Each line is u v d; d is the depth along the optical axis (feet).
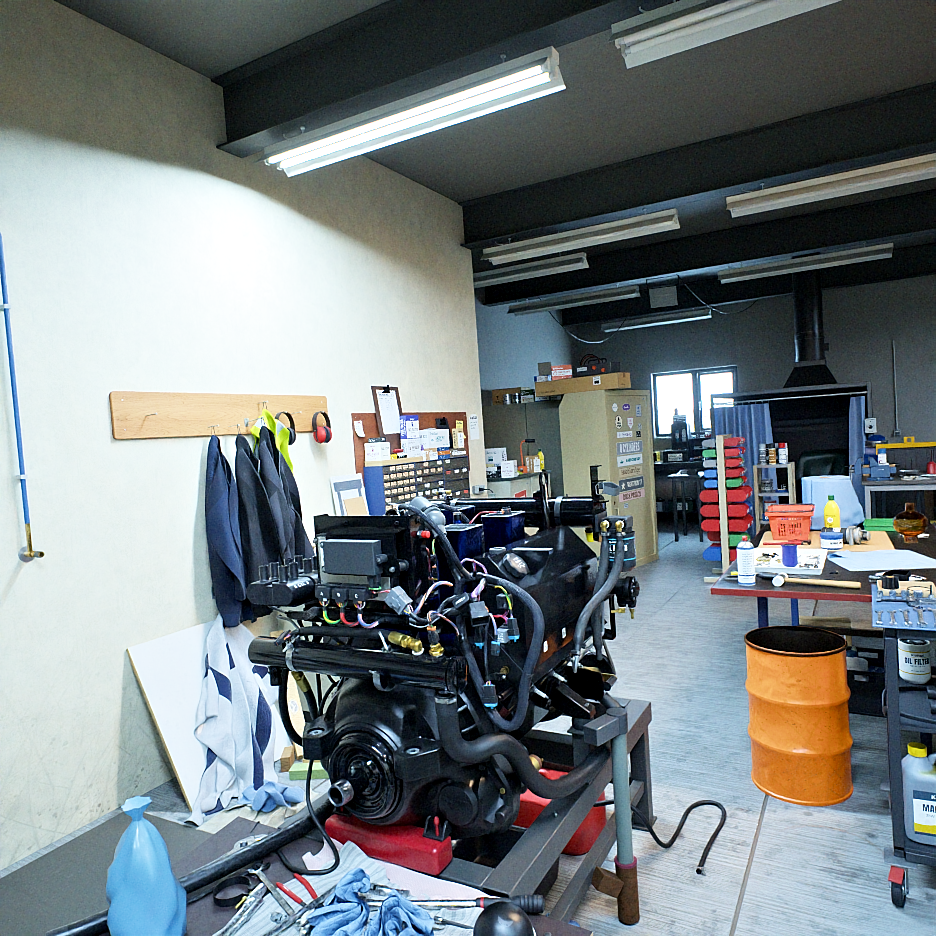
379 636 5.489
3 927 7.503
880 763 9.739
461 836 5.703
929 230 20.838
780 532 12.651
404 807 5.537
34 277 9.199
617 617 18.022
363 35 10.596
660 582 21.626
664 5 8.677
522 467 22.548
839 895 7.147
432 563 7.869
